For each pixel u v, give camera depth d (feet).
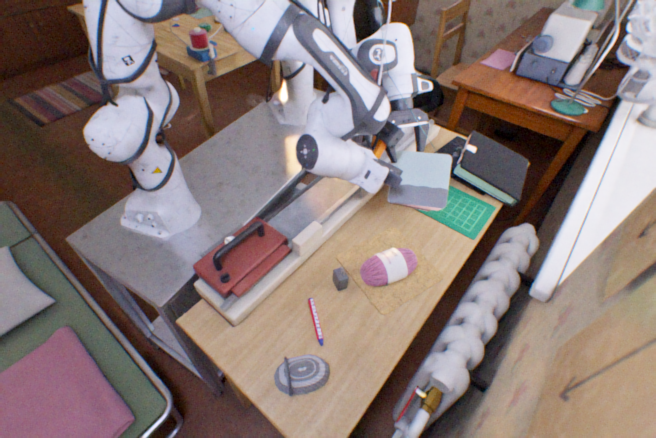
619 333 1.048
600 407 0.912
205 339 2.659
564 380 1.220
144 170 2.730
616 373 0.935
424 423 2.479
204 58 5.472
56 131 8.626
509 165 3.812
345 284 2.904
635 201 3.124
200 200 3.549
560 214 4.680
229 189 3.664
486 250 6.214
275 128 4.450
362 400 2.378
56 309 4.300
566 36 4.830
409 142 4.064
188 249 3.123
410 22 9.100
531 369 1.959
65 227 6.498
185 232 3.258
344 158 2.363
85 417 3.442
